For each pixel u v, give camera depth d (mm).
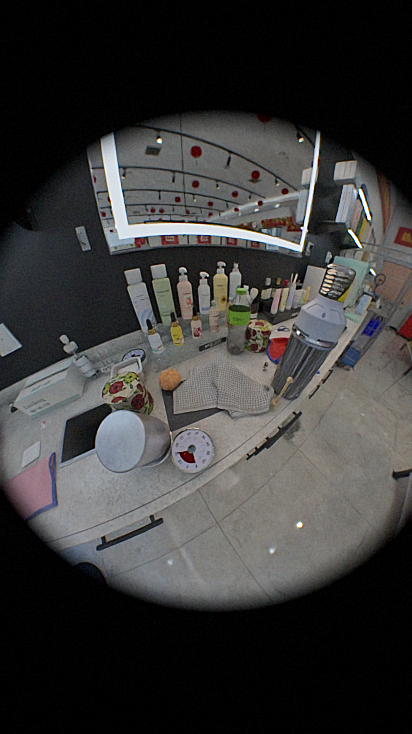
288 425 330
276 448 885
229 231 375
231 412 267
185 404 292
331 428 946
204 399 300
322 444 859
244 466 806
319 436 911
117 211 199
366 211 460
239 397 298
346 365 1441
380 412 968
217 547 446
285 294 549
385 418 907
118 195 177
